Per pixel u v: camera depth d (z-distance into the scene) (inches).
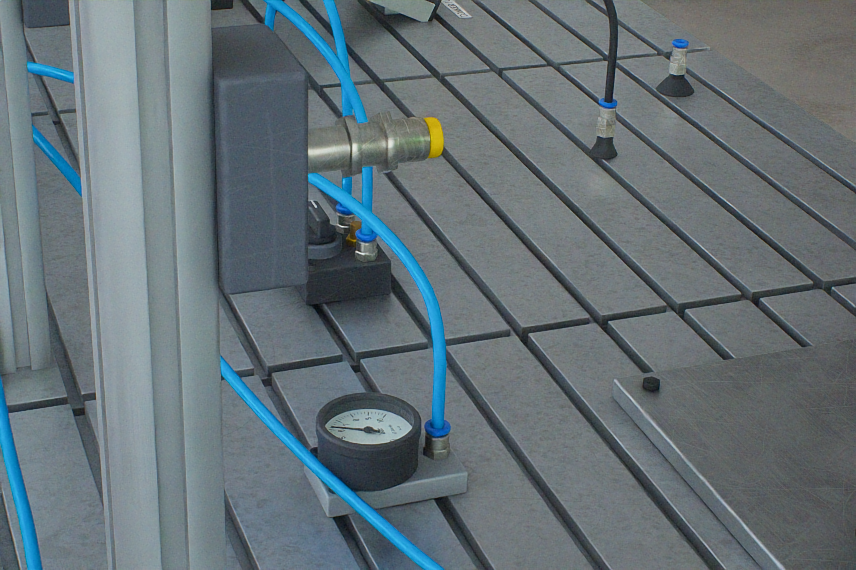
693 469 30.95
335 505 29.81
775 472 30.89
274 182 16.19
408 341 35.81
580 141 46.44
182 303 16.67
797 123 48.10
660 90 49.95
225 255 16.40
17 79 31.29
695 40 54.46
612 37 43.88
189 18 15.33
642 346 35.96
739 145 46.45
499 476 31.29
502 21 55.82
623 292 38.21
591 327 36.65
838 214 42.50
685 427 32.19
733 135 47.10
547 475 31.38
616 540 29.60
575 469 31.59
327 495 29.75
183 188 16.10
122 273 16.28
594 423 33.53
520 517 30.13
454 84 50.02
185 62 15.51
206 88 15.71
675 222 41.73
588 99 49.27
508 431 32.74
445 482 30.46
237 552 29.42
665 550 29.38
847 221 42.13
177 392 17.36
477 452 32.00
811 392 33.54
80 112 16.24
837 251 40.54
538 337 36.17
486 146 45.76
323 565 28.66
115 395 16.92
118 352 16.67
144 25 15.42
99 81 15.30
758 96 49.98
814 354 34.95
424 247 39.96
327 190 30.29
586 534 29.73
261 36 16.65
